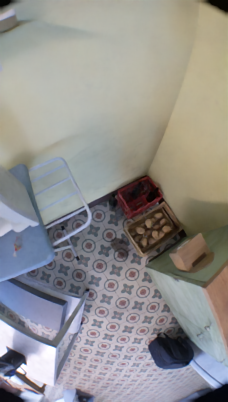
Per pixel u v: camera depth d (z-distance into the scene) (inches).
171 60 11.36
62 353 25.53
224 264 10.91
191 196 31.30
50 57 7.20
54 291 30.80
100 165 29.45
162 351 19.97
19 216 9.29
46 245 11.76
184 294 17.30
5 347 6.35
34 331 29.35
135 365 22.74
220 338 7.32
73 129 17.73
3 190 7.59
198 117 18.47
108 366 22.94
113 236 45.55
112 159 29.66
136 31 6.41
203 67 10.39
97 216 48.19
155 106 20.25
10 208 8.11
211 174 22.40
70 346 18.24
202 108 16.49
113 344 29.05
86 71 10.55
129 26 5.62
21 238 11.87
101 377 18.59
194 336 18.87
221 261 12.62
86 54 8.45
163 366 13.42
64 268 41.16
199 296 12.49
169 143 29.88
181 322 26.41
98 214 48.46
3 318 9.72
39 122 13.83
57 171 23.93
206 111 16.14
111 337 30.60
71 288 38.49
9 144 13.72
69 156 22.27
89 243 44.63
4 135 12.21
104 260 42.48
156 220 47.20
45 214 35.77
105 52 8.84
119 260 42.46
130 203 45.99
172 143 28.92
